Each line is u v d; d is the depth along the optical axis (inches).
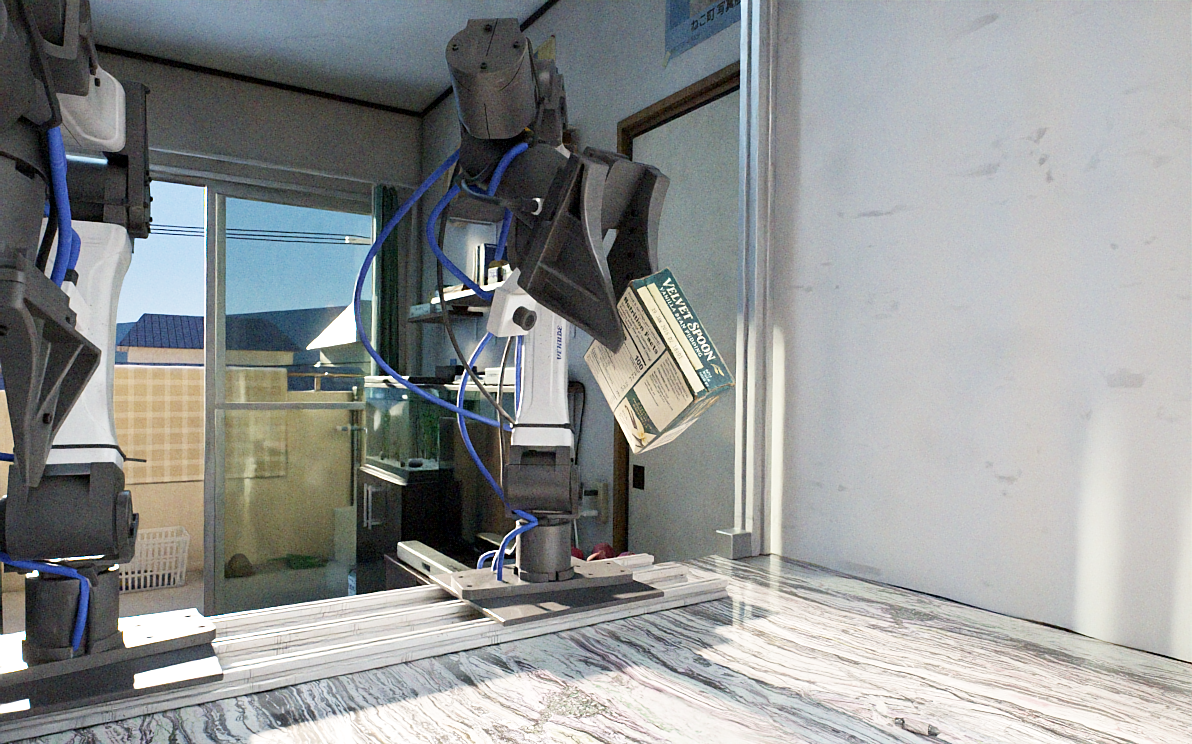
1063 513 31.61
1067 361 31.48
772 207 44.36
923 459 36.77
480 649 28.22
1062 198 31.62
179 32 113.69
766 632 30.53
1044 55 32.09
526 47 20.21
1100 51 30.35
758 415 43.97
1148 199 28.80
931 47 36.39
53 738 20.89
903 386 37.60
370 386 128.92
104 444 23.13
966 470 34.95
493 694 24.17
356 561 132.19
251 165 130.65
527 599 31.04
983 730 22.03
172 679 22.38
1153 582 28.72
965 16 35.08
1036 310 32.36
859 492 39.64
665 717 22.65
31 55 16.20
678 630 30.65
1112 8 29.93
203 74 126.45
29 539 21.91
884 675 26.13
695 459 78.11
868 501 39.15
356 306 28.38
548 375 32.35
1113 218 29.81
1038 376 32.32
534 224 21.02
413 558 99.63
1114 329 29.74
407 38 114.81
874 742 21.21
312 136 136.05
